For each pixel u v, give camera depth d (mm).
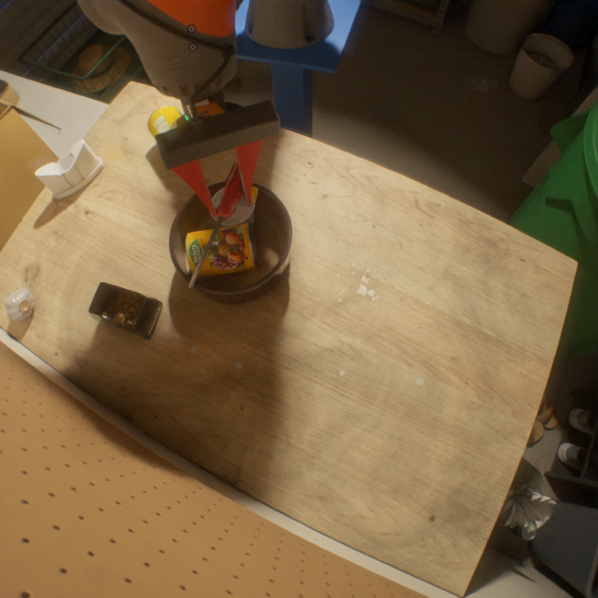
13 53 1607
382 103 1838
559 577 1190
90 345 642
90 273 682
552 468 1270
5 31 1533
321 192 705
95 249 696
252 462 576
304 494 558
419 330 623
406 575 507
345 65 1931
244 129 363
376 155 1742
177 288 664
